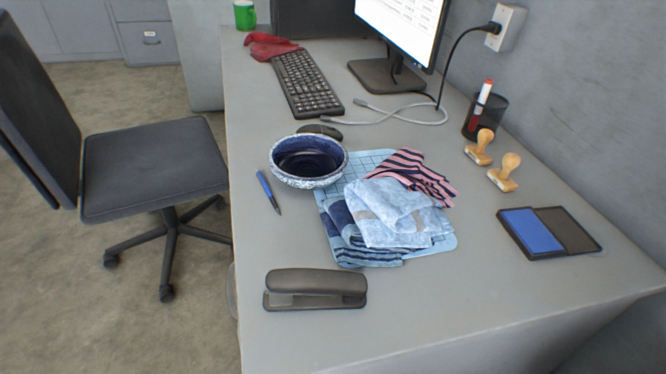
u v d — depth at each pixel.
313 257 0.561
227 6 1.927
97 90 2.462
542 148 0.795
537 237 0.599
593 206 0.691
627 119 0.609
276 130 0.839
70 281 1.312
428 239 0.575
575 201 0.697
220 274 1.371
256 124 0.855
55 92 1.072
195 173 1.120
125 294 1.285
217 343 1.167
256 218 0.619
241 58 1.164
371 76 1.062
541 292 0.532
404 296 0.515
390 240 0.538
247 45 1.246
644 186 0.595
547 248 0.581
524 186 0.725
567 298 0.526
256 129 0.838
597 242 0.613
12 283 1.292
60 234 1.478
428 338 0.468
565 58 0.710
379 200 0.550
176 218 1.368
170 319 1.222
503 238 0.612
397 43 0.954
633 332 0.642
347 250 0.544
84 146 1.214
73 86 2.490
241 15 1.325
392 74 1.007
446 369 0.586
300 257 0.559
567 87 0.714
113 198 1.014
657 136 0.567
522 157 0.806
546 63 0.756
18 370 1.069
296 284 0.455
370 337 0.466
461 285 0.534
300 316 0.483
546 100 0.768
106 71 2.702
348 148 0.797
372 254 0.550
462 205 0.672
